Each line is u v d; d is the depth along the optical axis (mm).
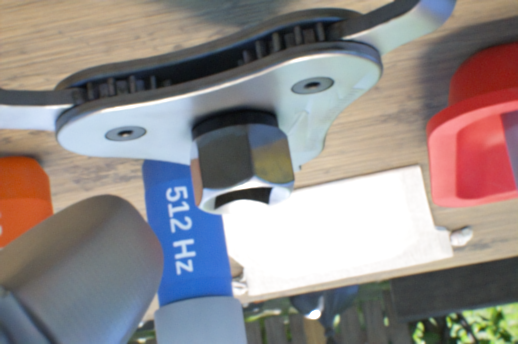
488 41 324
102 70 224
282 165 232
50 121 231
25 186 350
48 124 232
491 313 5712
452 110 310
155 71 225
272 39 218
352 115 368
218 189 228
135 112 224
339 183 437
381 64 221
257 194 244
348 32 213
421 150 417
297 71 217
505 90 305
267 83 220
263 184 227
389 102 361
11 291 153
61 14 267
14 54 284
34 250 160
